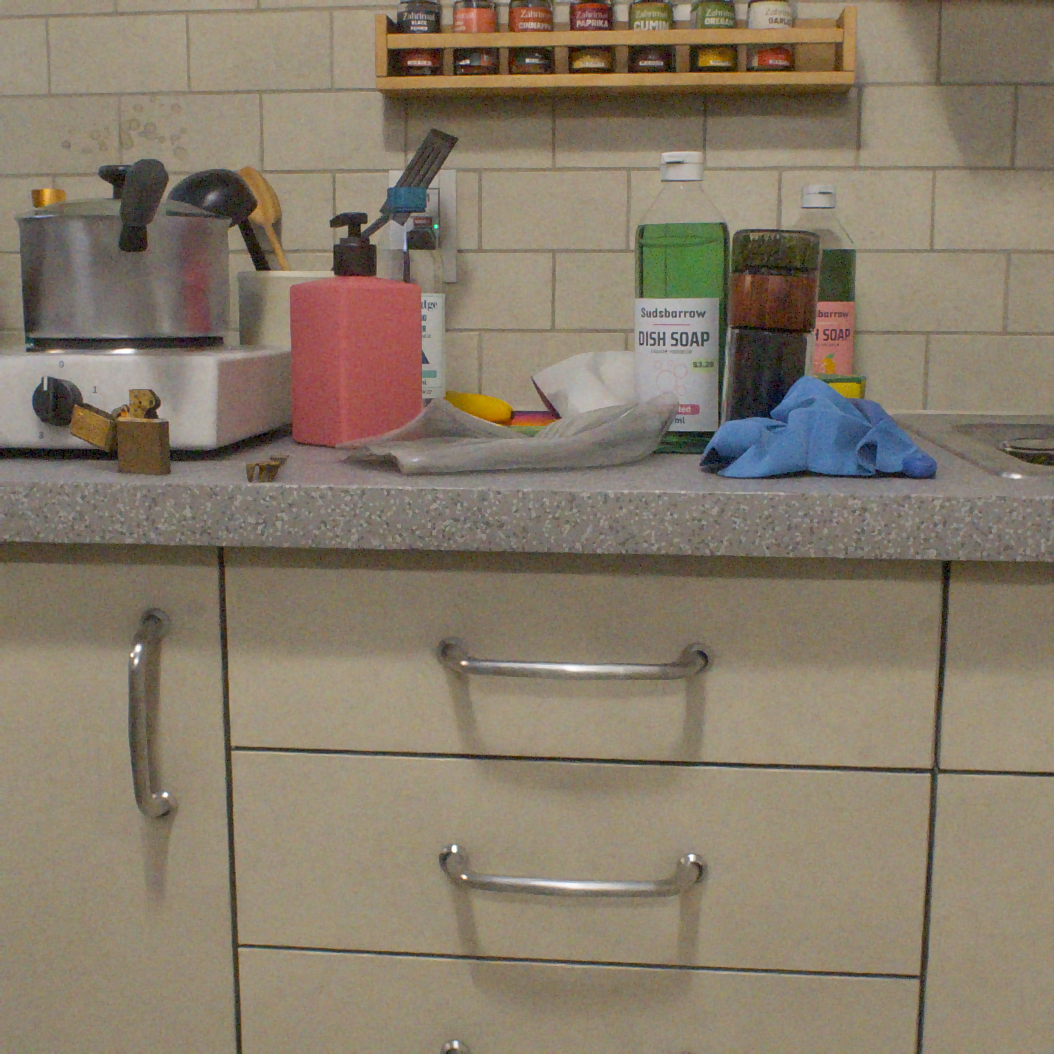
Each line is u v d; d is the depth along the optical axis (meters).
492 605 0.927
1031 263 1.406
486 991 0.971
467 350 1.477
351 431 1.093
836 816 0.926
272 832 0.968
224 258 1.128
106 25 1.461
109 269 1.057
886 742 0.915
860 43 1.389
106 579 0.951
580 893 0.904
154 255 1.066
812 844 0.931
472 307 1.470
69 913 0.993
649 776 0.934
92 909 0.991
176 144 1.473
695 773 0.931
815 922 0.939
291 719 0.953
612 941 0.956
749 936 0.945
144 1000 0.998
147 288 1.067
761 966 0.948
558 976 0.964
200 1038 0.999
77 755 0.973
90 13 1.461
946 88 1.388
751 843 0.935
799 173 1.415
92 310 1.061
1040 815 0.912
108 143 1.480
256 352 1.114
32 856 0.989
